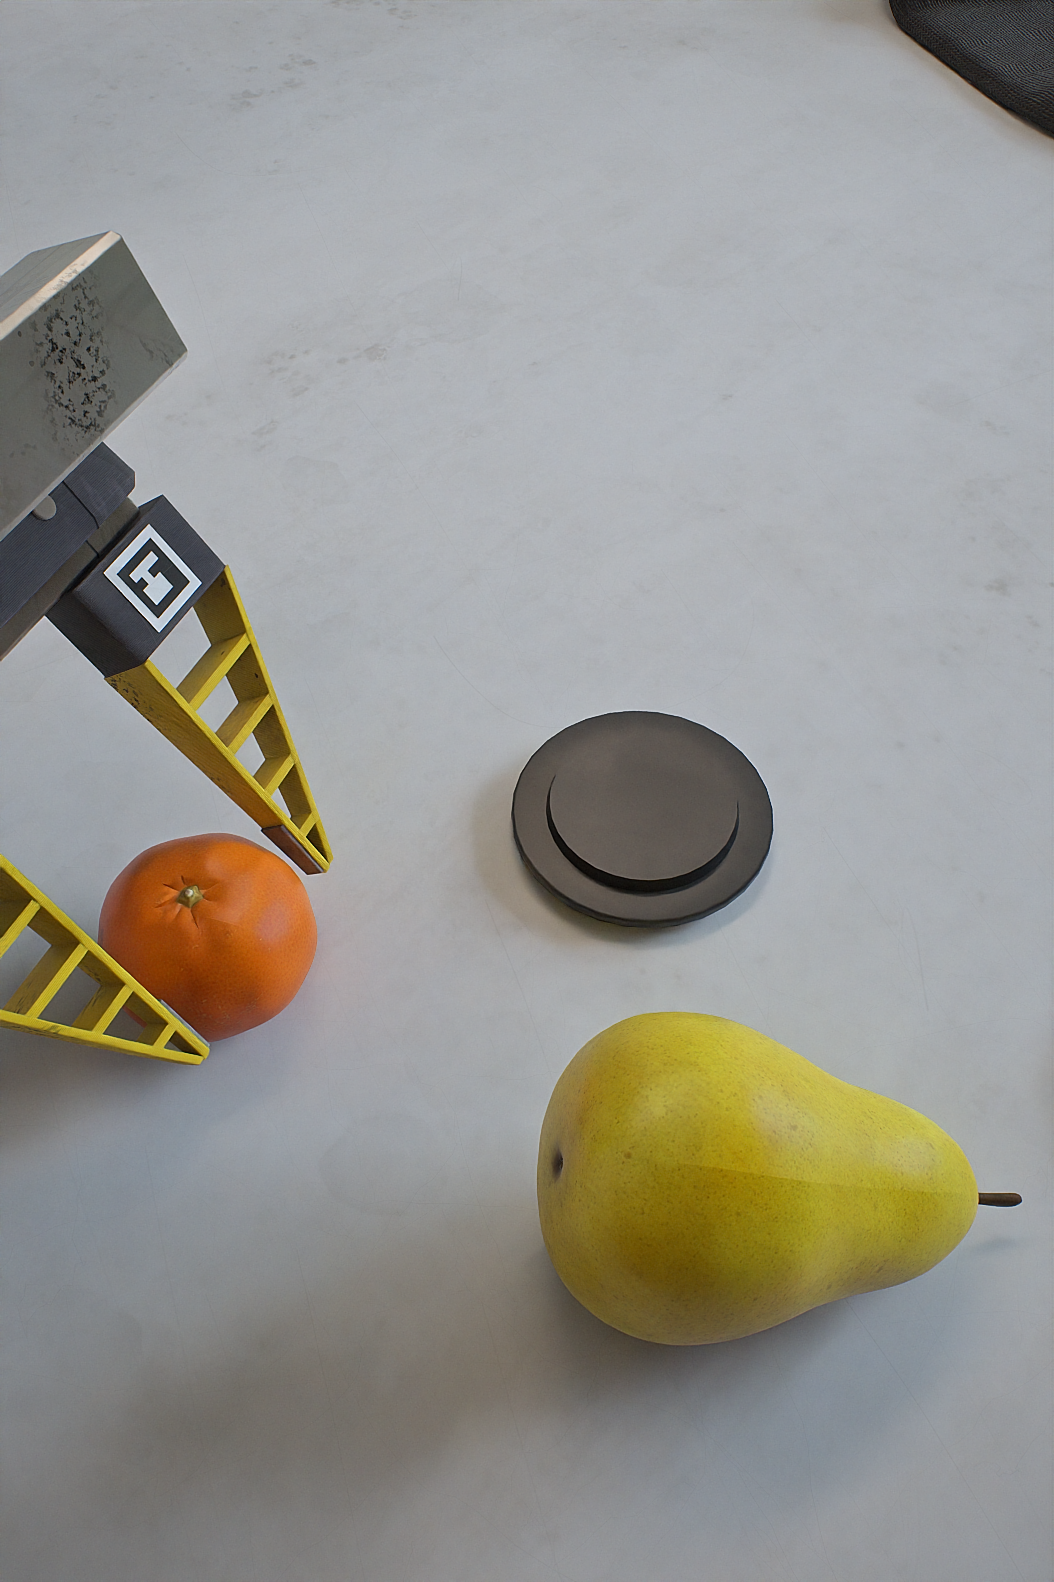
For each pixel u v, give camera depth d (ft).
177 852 1.059
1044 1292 0.969
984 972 1.125
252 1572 0.865
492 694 1.310
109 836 1.210
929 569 1.412
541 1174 0.913
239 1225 0.999
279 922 1.035
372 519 1.460
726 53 2.096
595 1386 0.932
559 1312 0.961
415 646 1.348
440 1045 1.086
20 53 2.100
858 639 1.352
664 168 1.892
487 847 1.202
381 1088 1.064
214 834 1.082
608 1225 0.819
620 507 1.470
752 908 1.163
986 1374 0.936
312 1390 0.930
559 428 1.551
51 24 2.159
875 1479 0.897
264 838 1.208
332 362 1.627
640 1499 0.890
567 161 1.904
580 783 1.201
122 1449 0.908
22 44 2.118
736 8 2.188
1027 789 1.240
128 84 2.040
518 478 1.499
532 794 1.210
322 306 1.696
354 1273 0.978
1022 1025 1.096
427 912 1.161
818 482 1.494
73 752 1.268
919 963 1.131
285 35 2.135
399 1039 1.090
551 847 1.175
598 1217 0.824
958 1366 0.939
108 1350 0.946
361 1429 0.916
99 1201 1.010
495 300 1.703
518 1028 1.095
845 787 1.241
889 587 1.396
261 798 1.066
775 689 1.313
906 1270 0.896
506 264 1.751
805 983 1.119
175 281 1.729
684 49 2.104
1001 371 1.614
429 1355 0.944
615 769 1.210
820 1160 0.836
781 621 1.367
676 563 1.418
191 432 1.548
